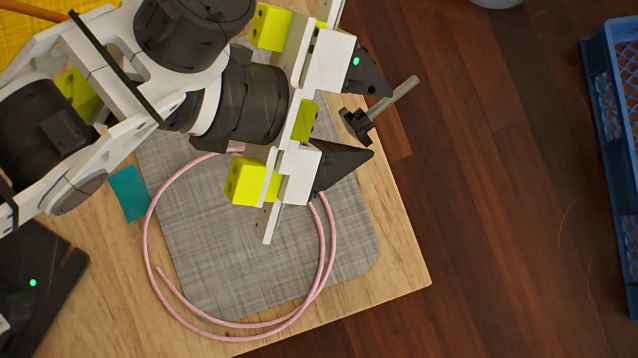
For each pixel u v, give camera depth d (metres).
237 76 0.555
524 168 1.708
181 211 0.801
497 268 1.694
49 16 0.501
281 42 0.591
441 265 1.694
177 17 0.456
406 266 0.799
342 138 0.808
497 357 1.681
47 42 0.465
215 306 0.794
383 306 1.688
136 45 0.492
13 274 0.788
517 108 1.717
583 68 1.723
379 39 1.727
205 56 0.492
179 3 0.458
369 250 0.798
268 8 0.577
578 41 1.727
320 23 0.582
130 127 0.461
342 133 0.808
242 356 1.681
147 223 0.790
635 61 1.725
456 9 1.732
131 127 0.461
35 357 0.793
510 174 1.707
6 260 0.789
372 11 1.731
